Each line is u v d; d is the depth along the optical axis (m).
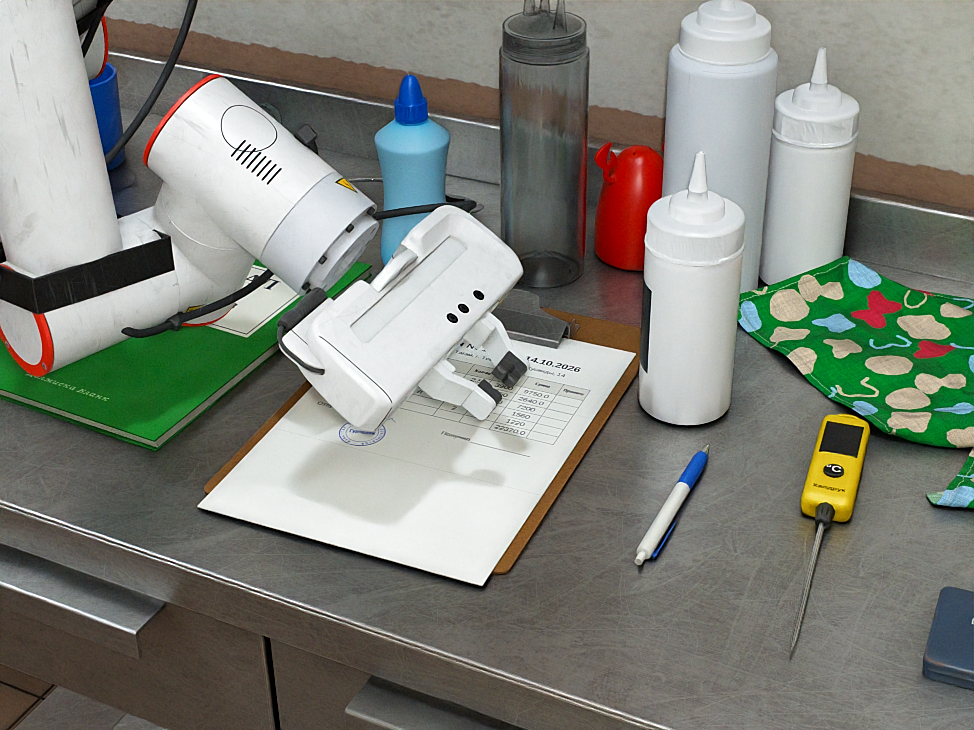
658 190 1.293
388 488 1.064
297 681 1.028
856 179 1.322
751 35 1.142
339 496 1.057
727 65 1.147
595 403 1.149
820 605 0.964
